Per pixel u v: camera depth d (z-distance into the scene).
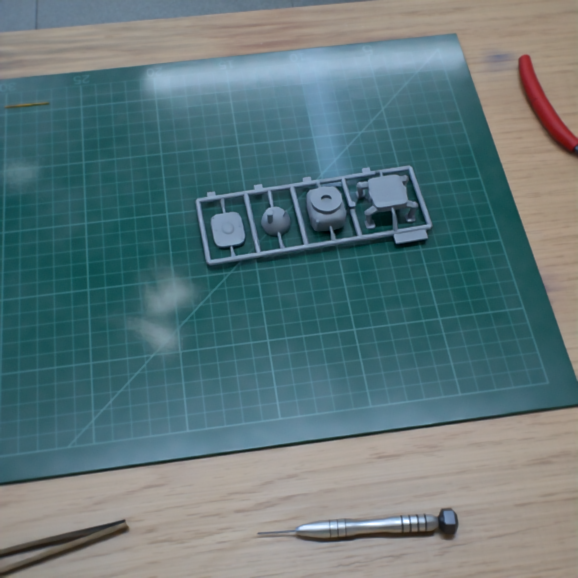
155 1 1.776
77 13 1.757
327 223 0.549
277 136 0.600
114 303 0.532
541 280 0.541
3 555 0.457
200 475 0.480
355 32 0.656
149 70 0.631
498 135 0.605
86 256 0.549
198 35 0.654
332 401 0.499
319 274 0.543
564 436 0.492
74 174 0.582
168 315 0.528
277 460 0.484
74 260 0.548
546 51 0.647
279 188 0.569
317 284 0.539
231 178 0.581
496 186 0.579
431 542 0.462
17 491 0.475
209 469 0.482
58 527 0.465
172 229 0.560
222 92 0.620
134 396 0.500
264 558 0.457
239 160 0.589
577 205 0.575
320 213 0.547
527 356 0.514
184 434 0.489
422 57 0.639
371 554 0.458
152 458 0.482
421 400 0.500
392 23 0.661
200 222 0.555
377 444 0.489
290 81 0.626
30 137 0.599
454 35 0.651
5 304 0.531
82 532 0.457
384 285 0.539
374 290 0.537
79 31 0.655
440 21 0.662
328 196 0.552
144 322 0.525
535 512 0.470
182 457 0.482
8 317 0.527
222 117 0.609
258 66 0.634
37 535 0.463
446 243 0.555
